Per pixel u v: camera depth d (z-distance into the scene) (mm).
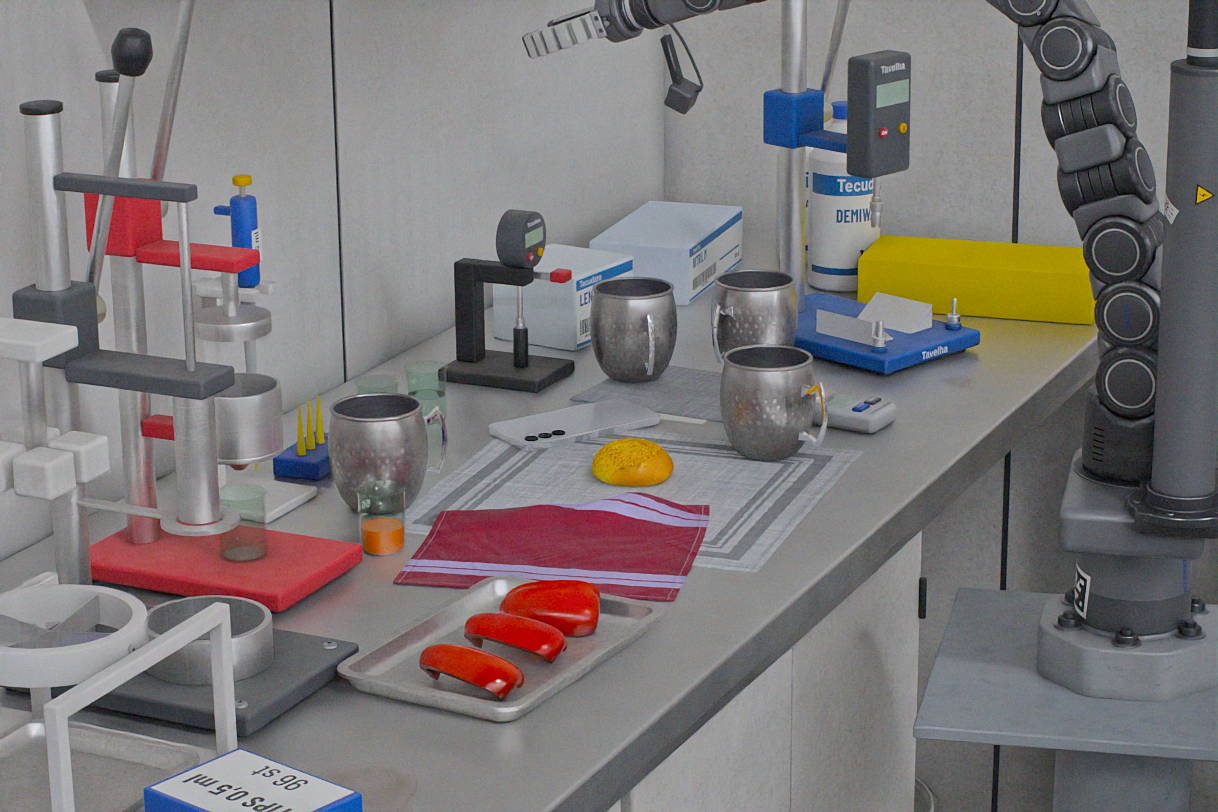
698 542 2613
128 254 2483
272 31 2928
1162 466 2371
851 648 2837
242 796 1946
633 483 2758
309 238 3044
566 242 3586
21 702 2304
